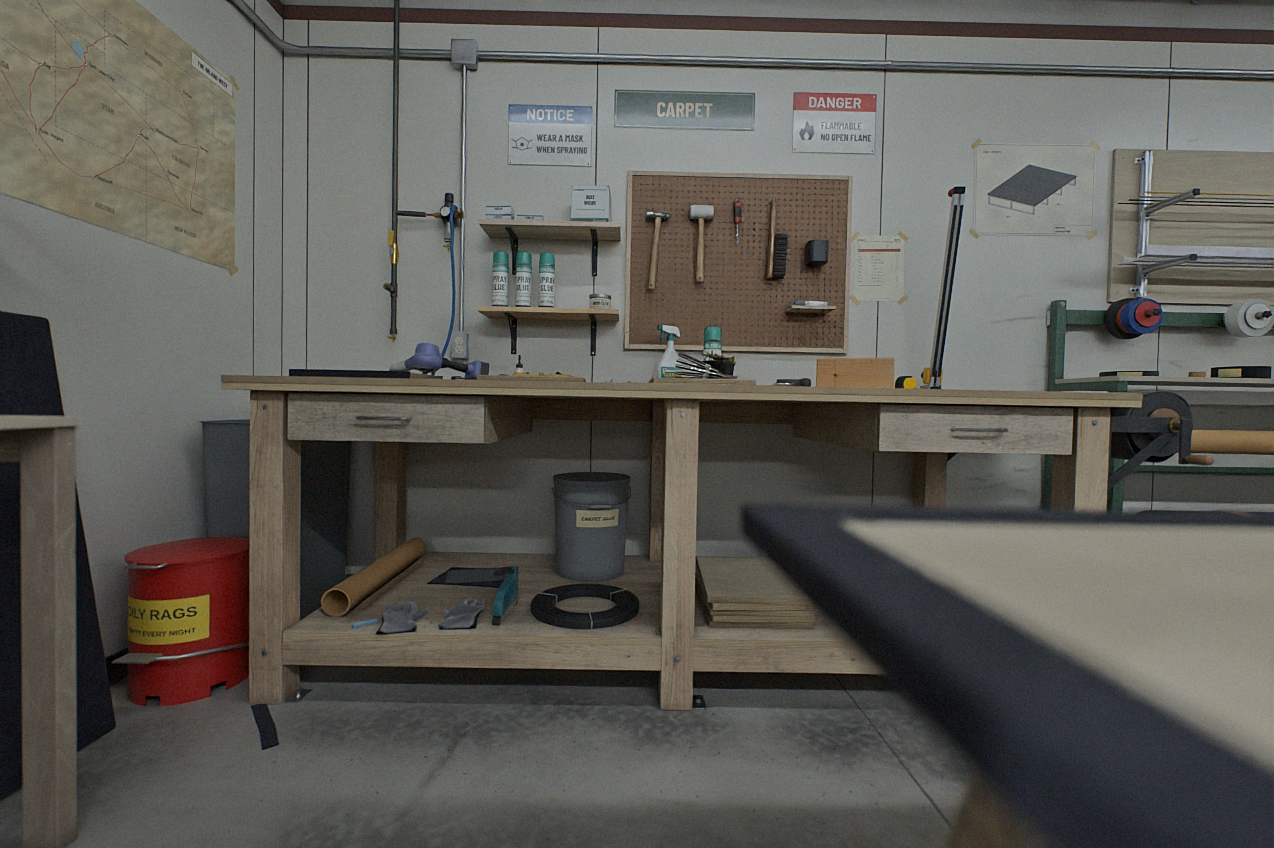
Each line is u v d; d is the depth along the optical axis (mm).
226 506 1858
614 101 2374
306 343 2392
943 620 208
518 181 2382
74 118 1480
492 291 2281
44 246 1411
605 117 2377
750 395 1481
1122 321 2280
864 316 2407
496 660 1539
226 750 1332
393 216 2311
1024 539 356
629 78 2374
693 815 1150
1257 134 2402
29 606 1010
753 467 2419
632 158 2382
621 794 1208
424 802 1172
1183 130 2399
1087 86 2391
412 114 2372
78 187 1494
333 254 2383
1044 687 158
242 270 2138
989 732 147
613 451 2412
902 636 193
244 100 2131
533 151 2376
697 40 2373
